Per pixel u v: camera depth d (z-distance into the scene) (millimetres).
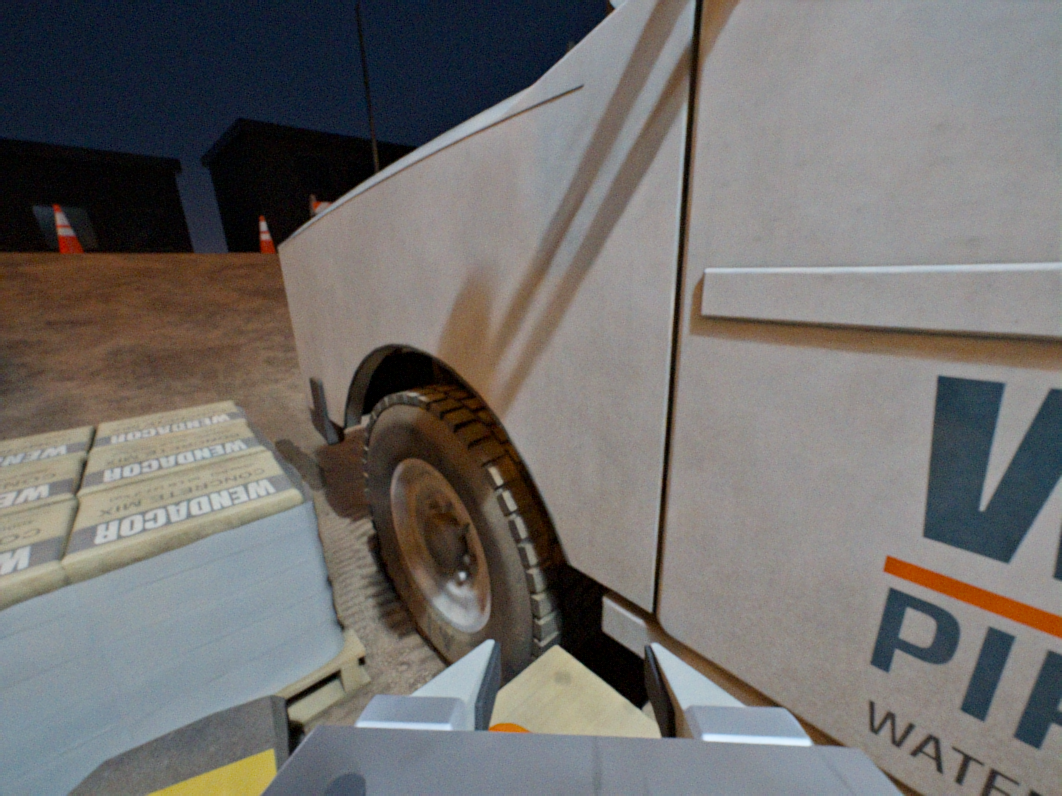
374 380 1824
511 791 69
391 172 876
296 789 71
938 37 314
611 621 713
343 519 2040
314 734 83
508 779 72
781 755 76
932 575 385
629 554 645
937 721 409
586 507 688
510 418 776
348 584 1618
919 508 381
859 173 359
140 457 1251
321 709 1145
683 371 512
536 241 638
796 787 69
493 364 777
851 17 344
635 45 472
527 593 876
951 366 346
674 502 562
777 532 474
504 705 301
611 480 638
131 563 859
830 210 378
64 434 1452
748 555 505
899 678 422
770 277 418
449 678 117
